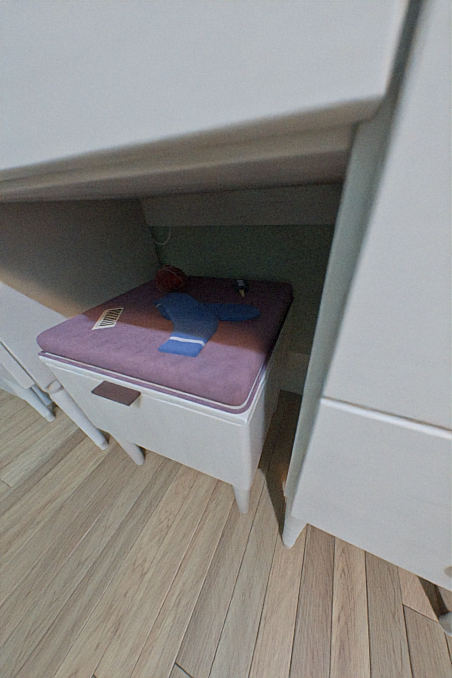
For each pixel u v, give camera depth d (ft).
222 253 1.977
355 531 0.641
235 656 1.109
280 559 1.395
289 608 1.228
